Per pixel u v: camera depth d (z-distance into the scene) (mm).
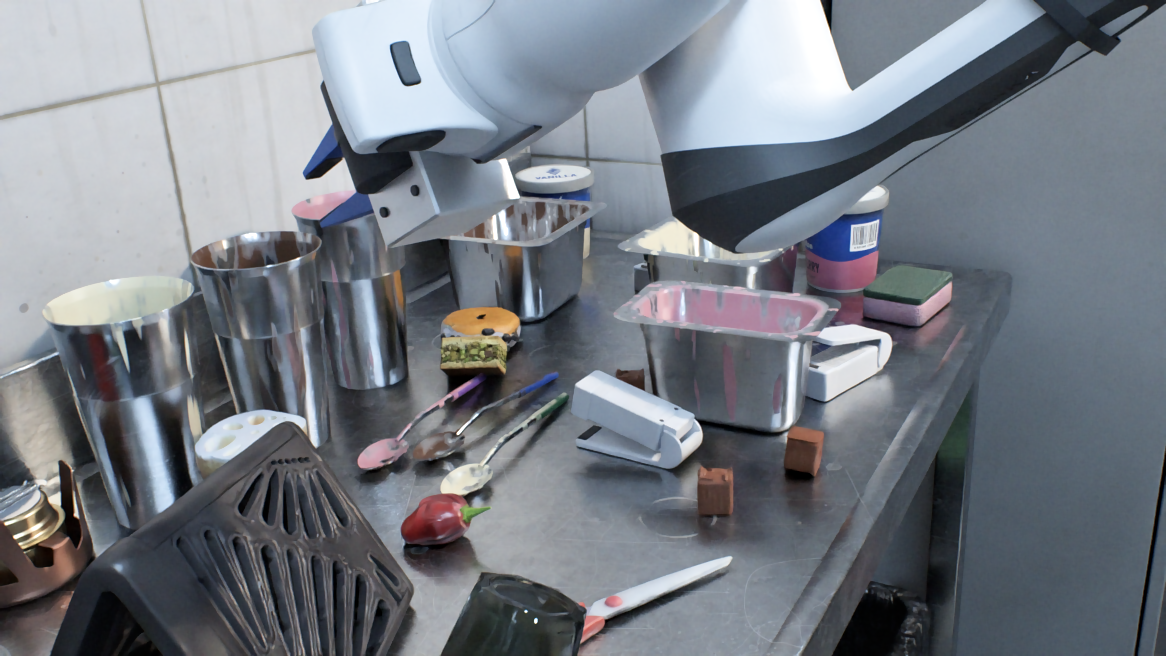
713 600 730
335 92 511
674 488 868
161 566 548
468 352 1049
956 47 467
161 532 563
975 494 1440
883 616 1389
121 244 981
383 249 1023
